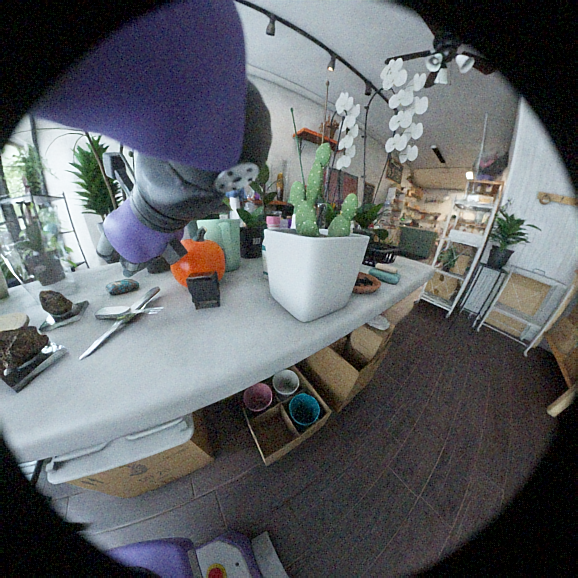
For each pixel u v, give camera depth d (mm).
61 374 118
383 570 191
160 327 214
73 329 187
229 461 515
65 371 123
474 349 994
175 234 156
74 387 111
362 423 651
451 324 1273
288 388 823
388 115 1979
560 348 558
